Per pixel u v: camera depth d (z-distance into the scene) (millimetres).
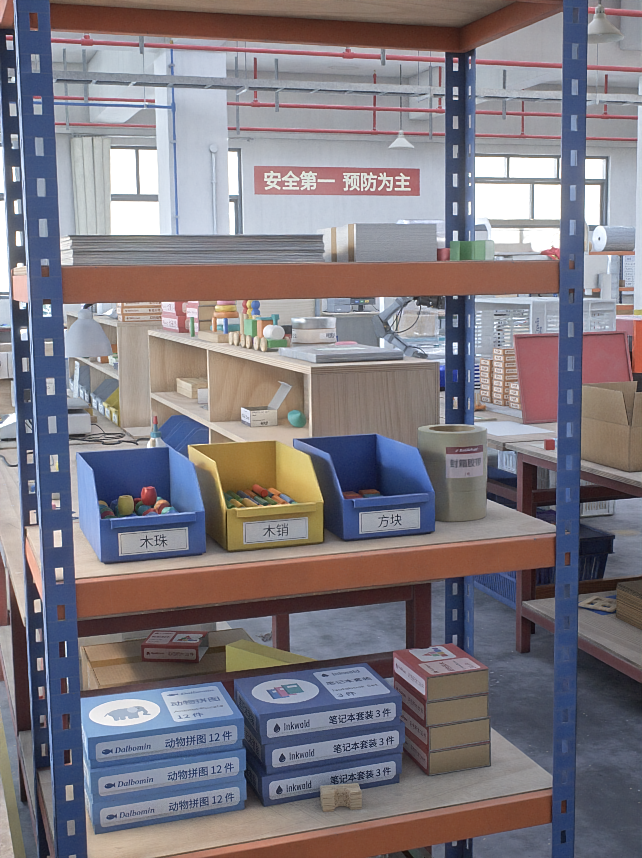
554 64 9570
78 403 4167
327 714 1781
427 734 1863
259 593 1600
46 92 1423
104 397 4864
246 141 14534
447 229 2050
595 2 10442
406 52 9918
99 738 1672
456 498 1839
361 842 1701
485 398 5188
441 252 1818
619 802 2927
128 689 2064
